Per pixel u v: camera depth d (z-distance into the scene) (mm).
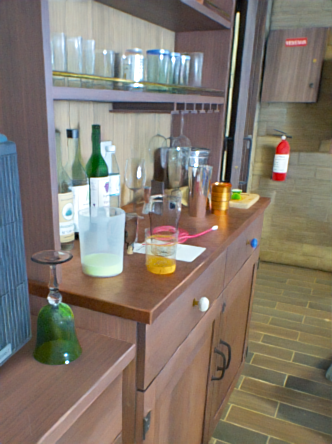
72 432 713
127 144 1618
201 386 1420
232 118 2387
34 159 860
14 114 847
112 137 1510
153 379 979
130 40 1500
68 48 1208
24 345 831
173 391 1136
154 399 1003
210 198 1629
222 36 1734
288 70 3295
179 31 1783
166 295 903
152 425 1025
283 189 3726
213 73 1795
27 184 889
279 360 2452
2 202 672
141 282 966
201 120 1881
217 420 1795
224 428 1930
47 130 824
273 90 3387
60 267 943
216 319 1433
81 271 1025
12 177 688
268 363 2423
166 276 1002
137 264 1075
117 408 865
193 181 1480
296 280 3583
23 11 765
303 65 3239
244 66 1917
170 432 1182
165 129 1906
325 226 3667
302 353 2525
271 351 2541
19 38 787
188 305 1112
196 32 1774
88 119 1359
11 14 778
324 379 2287
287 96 3355
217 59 1770
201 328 1276
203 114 1868
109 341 848
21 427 621
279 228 3852
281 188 3730
